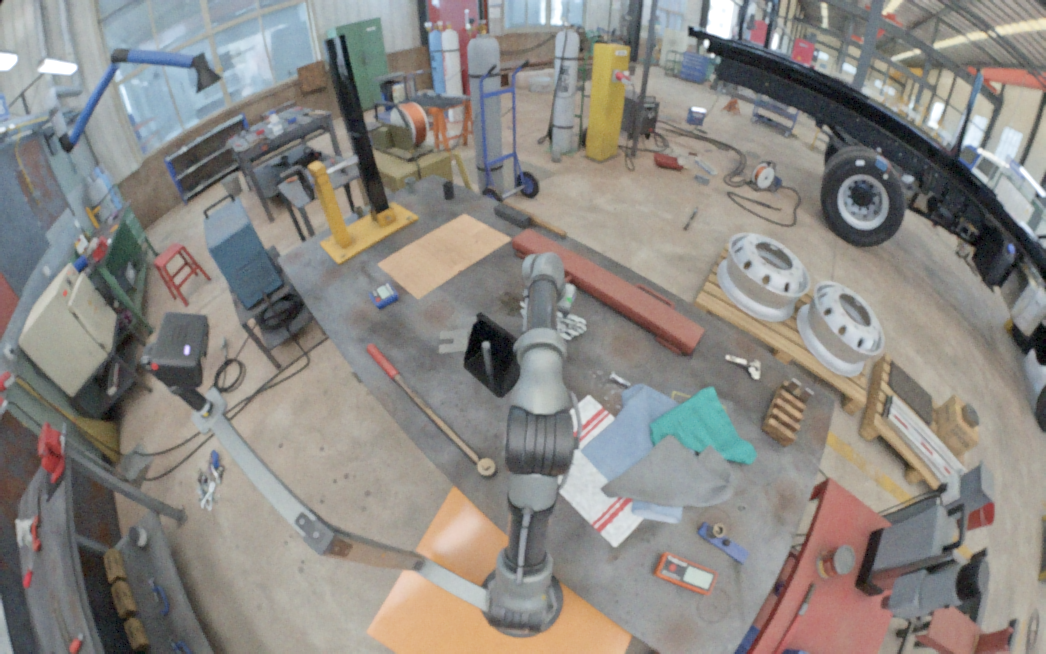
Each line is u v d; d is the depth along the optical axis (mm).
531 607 388
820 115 2624
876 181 2159
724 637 431
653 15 2310
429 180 1467
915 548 362
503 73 5755
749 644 698
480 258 1094
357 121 901
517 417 355
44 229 868
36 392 527
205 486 1223
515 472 356
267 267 1452
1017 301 1175
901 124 1643
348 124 889
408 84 4123
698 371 824
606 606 500
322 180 922
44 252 874
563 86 2957
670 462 660
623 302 902
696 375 817
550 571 391
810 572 549
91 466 601
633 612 489
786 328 1785
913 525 414
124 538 772
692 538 572
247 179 3162
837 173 2445
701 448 677
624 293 922
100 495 887
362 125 911
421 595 599
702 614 470
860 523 597
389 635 531
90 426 1010
